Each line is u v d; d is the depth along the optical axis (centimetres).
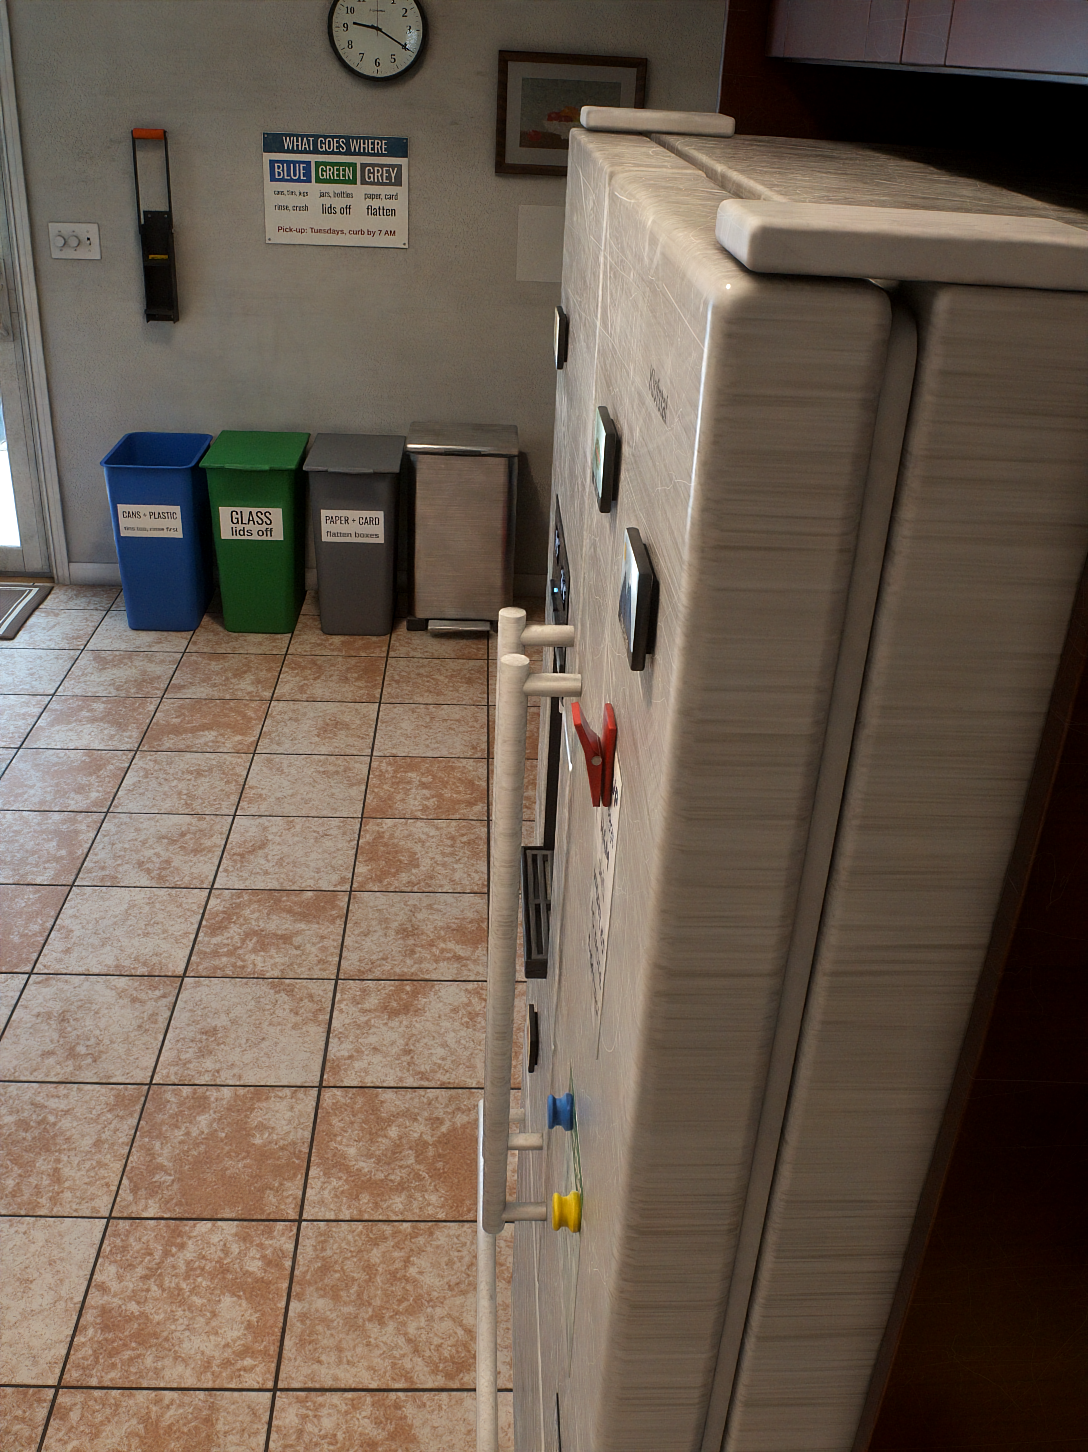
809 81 127.5
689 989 59.6
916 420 48.1
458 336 436.5
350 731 382.2
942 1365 68.9
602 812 79.3
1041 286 45.7
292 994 277.4
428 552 434.6
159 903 303.4
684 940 58.3
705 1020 60.5
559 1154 108.5
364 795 351.1
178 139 403.5
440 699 403.2
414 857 325.9
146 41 389.9
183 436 442.6
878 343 46.5
